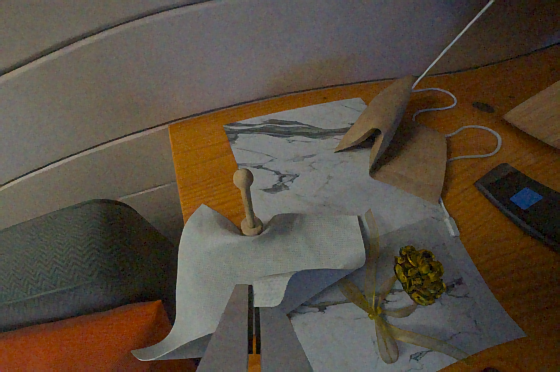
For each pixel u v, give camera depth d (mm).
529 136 236
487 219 195
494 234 187
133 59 208
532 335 148
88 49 182
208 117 297
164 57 216
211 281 202
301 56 250
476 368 143
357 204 220
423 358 152
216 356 66
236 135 276
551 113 214
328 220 215
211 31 202
